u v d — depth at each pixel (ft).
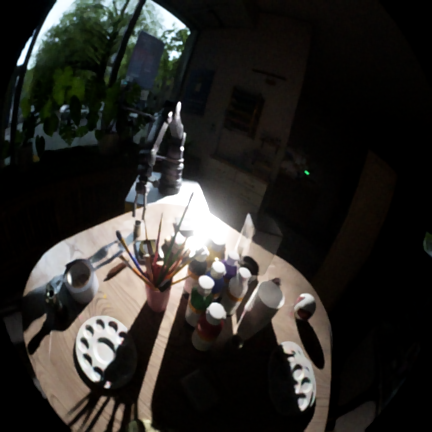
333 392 1.616
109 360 0.589
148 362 0.744
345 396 0.741
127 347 0.746
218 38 6.576
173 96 8.955
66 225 2.946
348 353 2.731
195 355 0.932
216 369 0.872
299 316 1.389
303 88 12.165
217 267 1.120
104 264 1.245
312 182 10.162
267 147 7.056
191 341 0.949
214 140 8.303
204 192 7.633
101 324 0.774
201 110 8.184
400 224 8.736
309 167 15.463
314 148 14.682
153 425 0.319
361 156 11.661
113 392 0.409
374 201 2.963
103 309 0.890
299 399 0.589
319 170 14.920
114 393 0.407
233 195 6.933
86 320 0.714
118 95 4.354
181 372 0.777
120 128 4.507
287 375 0.816
